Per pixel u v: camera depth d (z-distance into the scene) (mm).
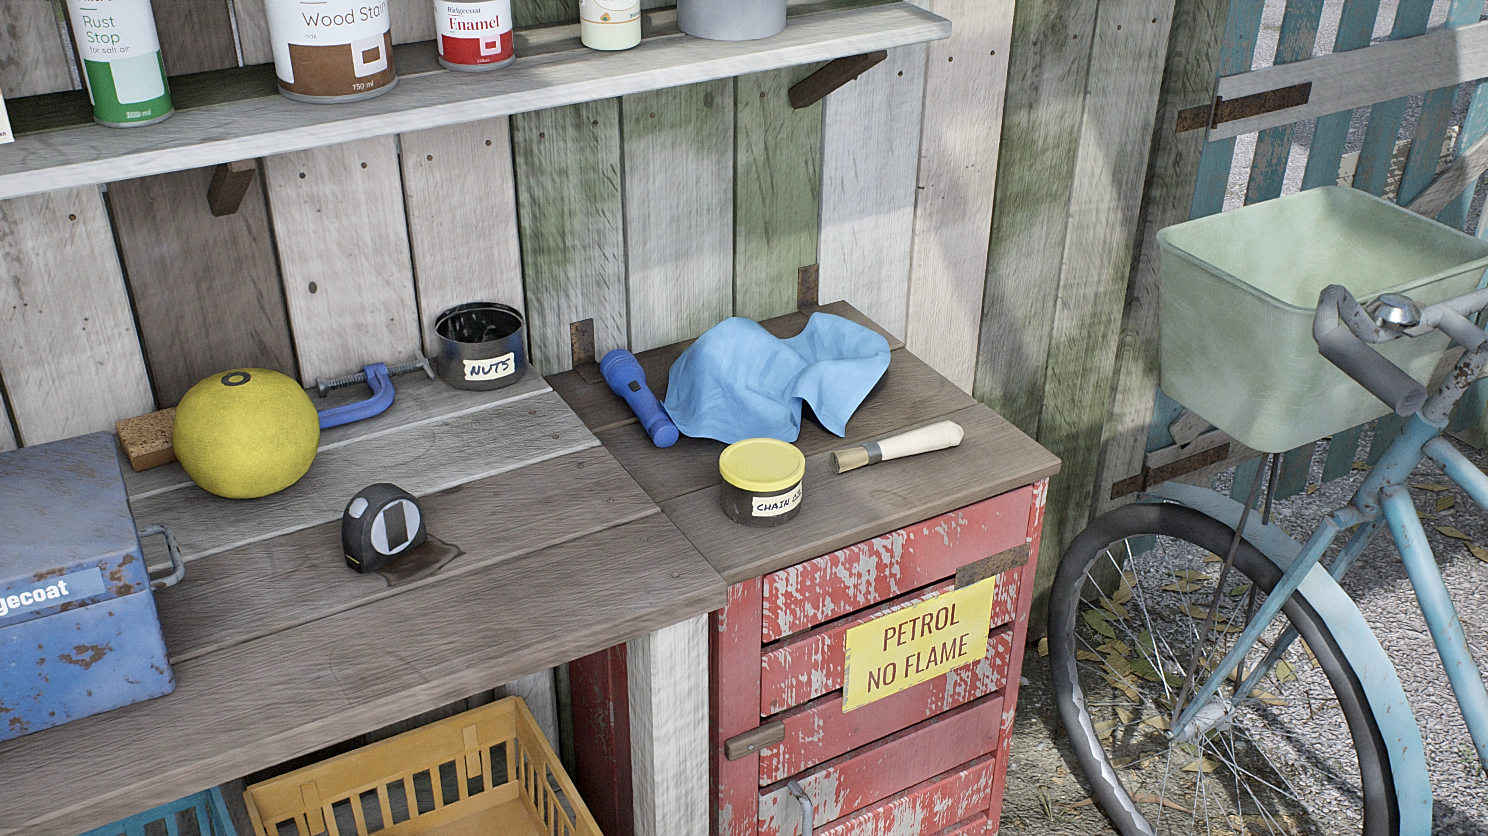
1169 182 2317
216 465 1395
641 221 1783
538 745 1828
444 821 1916
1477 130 2687
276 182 1532
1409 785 1741
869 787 1788
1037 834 2274
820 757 1710
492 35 1435
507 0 1439
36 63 1366
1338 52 2383
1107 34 2023
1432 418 1563
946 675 1759
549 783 1990
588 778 2128
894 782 1810
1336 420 1646
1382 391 1253
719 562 1485
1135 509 2026
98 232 1466
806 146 1854
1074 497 2489
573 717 2115
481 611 1316
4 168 1217
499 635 1287
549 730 2015
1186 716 1972
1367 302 1501
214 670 1246
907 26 1594
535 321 1774
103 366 1533
